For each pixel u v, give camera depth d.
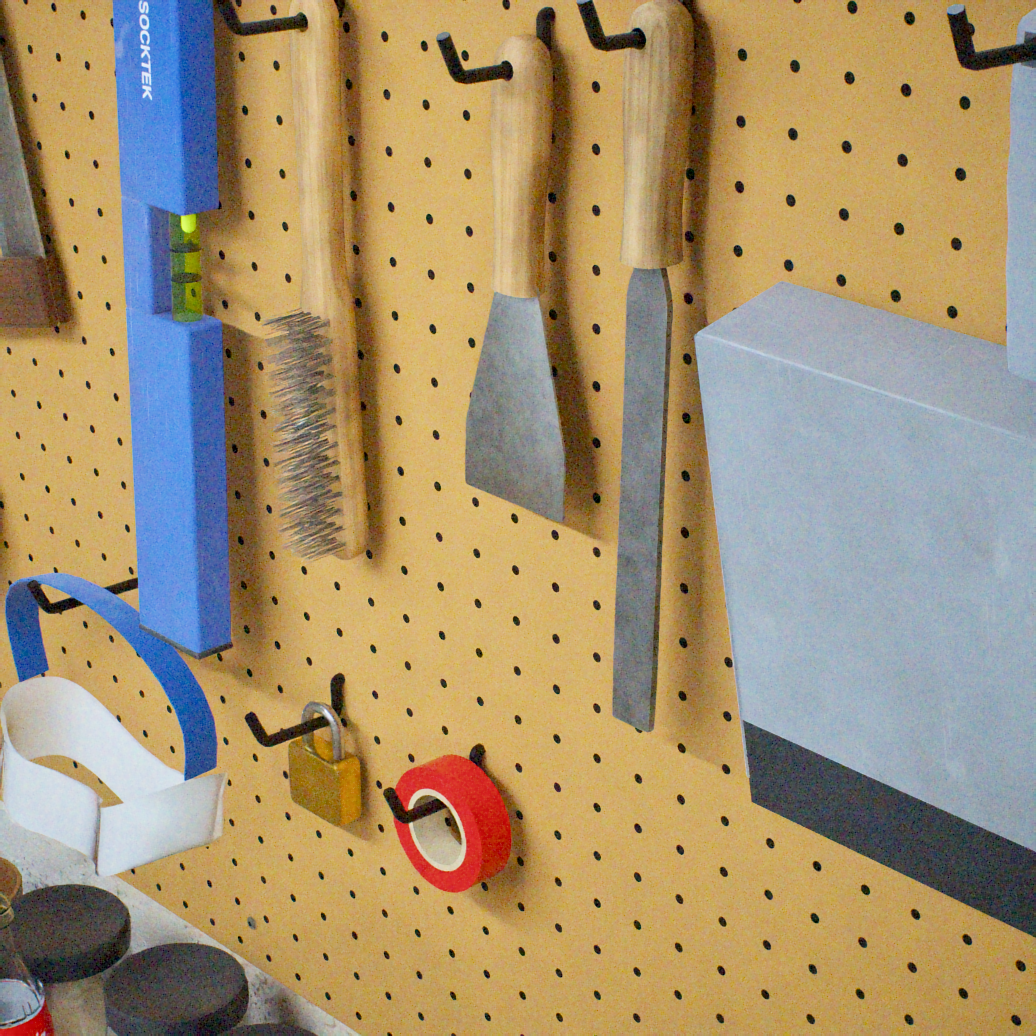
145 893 1.443
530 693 1.122
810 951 1.036
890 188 0.884
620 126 0.973
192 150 1.133
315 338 1.118
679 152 0.929
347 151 1.102
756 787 0.998
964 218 0.864
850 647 0.913
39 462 1.383
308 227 1.096
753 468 0.906
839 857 1.006
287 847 1.313
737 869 1.054
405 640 1.180
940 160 0.864
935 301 0.884
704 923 1.081
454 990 1.239
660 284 0.949
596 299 1.013
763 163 0.924
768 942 1.054
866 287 0.906
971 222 0.862
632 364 0.971
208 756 1.281
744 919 1.061
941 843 0.928
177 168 1.133
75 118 1.253
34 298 1.296
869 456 0.857
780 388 0.874
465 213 1.056
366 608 1.196
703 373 0.901
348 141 1.099
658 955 1.111
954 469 0.829
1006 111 0.837
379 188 1.093
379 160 1.087
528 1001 1.195
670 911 1.096
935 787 0.915
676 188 0.936
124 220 1.175
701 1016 1.102
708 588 1.015
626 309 0.966
